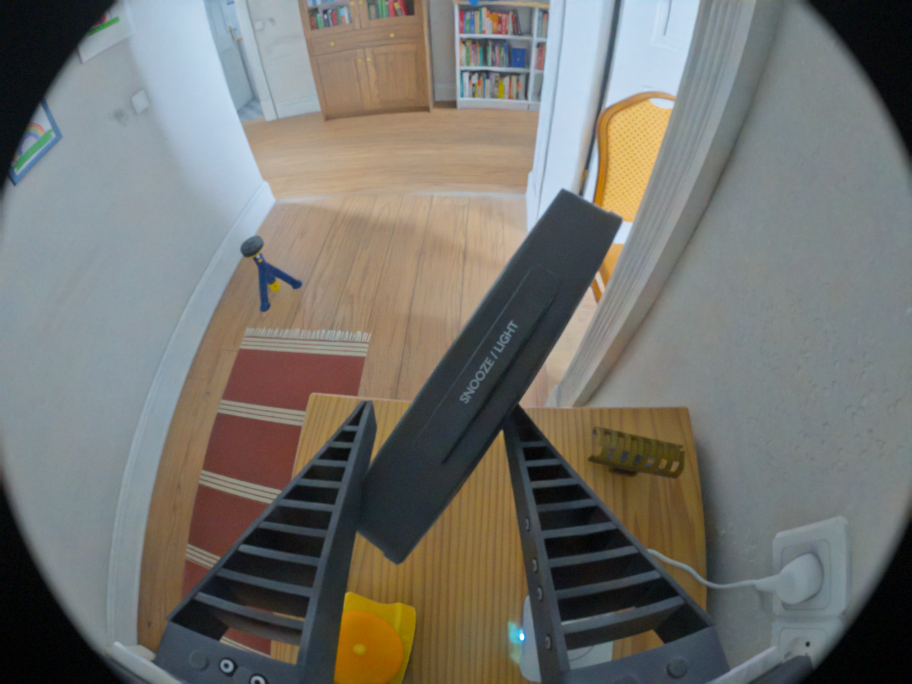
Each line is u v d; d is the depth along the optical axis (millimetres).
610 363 650
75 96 467
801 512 168
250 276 1635
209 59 1074
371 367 1347
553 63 1012
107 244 826
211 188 1393
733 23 179
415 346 1395
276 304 1527
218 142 1357
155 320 1135
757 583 168
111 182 779
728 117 239
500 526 286
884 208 100
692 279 379
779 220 217
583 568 66
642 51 862
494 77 2403
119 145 763
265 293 1491
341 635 138
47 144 427
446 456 94
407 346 1396
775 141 200
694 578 241
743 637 174
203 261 1427
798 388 199
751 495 236
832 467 148
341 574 71
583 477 307
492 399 100
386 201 1912
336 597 64
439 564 268
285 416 1229
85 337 760
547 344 101
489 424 97
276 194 2037
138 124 821
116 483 846
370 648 137
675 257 410
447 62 2488
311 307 1511
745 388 272
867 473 112
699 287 364
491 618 240
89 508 678
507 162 2129
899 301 98
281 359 1362
